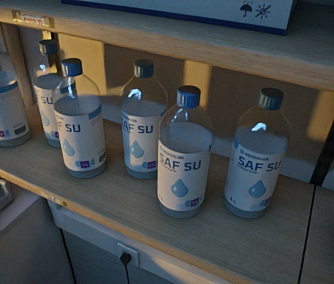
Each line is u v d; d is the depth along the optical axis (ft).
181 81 2.339
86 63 2.664
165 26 1.146
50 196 2.077
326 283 1.601
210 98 2.304
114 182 2.165
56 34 2.646
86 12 1.279
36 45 2.820
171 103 2.484
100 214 1.931
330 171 2.172
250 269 1.658
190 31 1.104
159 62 2.339
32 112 2.879
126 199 2.040
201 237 1.818
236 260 1.701
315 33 1.163
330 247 1.787
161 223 1.891
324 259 1.720
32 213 3.799
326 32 1.184
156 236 1.811
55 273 4.629
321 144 2.101
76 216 3.861
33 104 3.240
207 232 1.849
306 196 2.123
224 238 1.818
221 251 1.745
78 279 5.216
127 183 2.163
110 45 2.457
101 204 1.995
